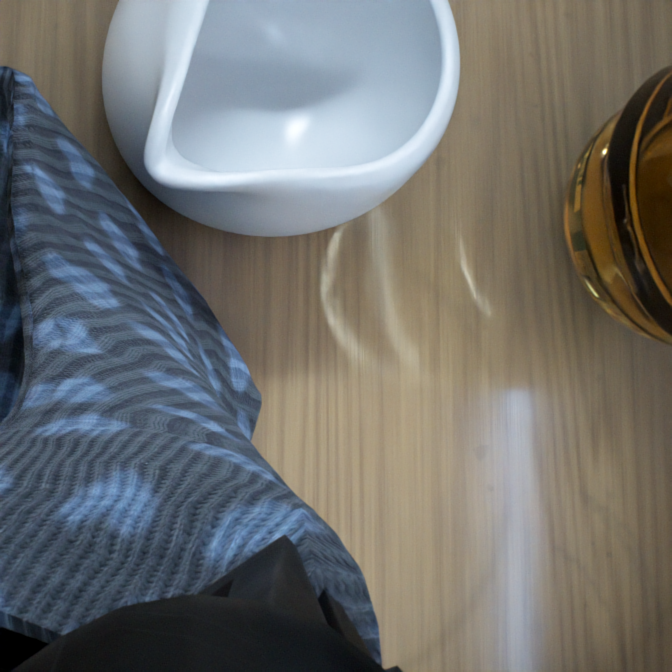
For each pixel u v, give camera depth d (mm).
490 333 356
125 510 140
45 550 138
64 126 289
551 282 366
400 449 340
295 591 108
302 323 334
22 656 220
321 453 331
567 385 364
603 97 382
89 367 199
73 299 224
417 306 348
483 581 345
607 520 363
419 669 334
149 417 170
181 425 168
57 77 317
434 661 336
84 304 224
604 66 384
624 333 374
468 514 346
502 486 351
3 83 295
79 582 134
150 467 147
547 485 357
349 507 332
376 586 332
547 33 377
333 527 330
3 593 134
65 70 318
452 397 349
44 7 318
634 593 364
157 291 271
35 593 134
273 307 331
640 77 389
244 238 331
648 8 394
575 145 376
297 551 121
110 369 200
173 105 255
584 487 361
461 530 344
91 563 136
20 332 300
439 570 340
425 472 342
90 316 220
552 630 351
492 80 367
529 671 347
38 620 131
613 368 371
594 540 361
